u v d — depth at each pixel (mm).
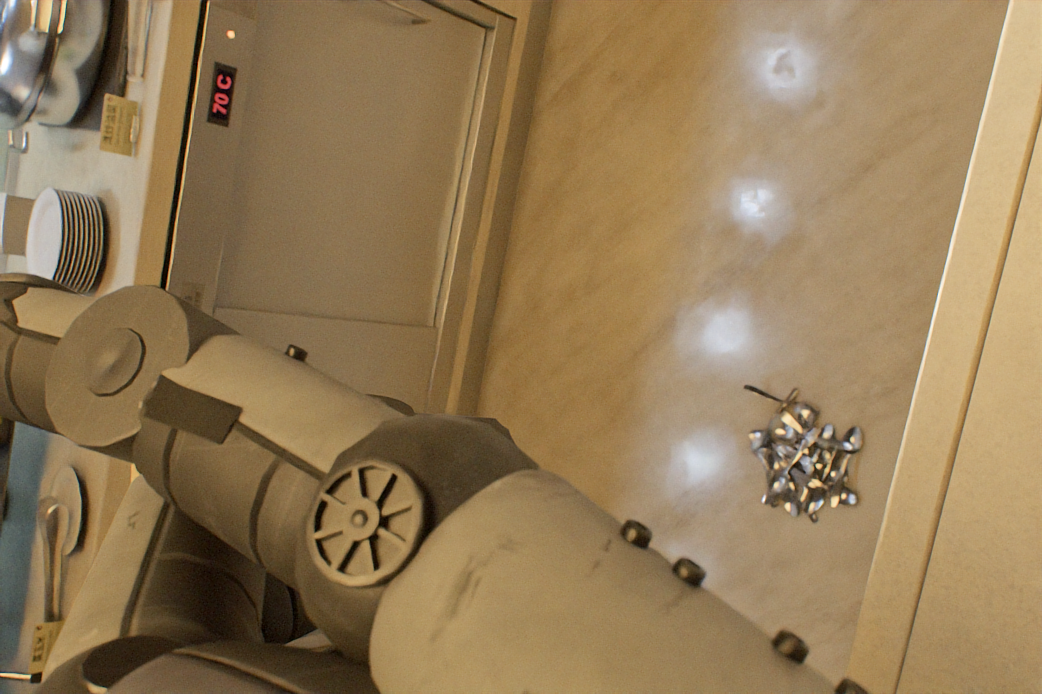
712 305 1605
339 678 105
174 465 132
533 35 1916
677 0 1697
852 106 1437
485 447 120
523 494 113
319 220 1630
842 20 1457
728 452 1565
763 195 1544
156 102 1354
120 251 1420
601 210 1805
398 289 1794
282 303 1613
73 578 1489
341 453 122
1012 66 443
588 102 1846
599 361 1787
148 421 135
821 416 1446
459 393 1990
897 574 470
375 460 113
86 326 147
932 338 464
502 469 119
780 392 1500
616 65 1797
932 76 1349
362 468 114
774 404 1507
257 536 126
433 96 1752
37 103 1426
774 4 1548
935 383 461
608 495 1752
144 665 108
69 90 1456
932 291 1332
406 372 1828
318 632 1817
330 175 1626
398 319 1811
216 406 131
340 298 1700
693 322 1632
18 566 1698
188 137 1404
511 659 93
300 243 1613
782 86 1529
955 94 1324
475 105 1826
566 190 1876
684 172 1664
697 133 1648
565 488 119
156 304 144
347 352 1712
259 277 1570
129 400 138
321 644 1819
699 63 1654
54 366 146
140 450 137
